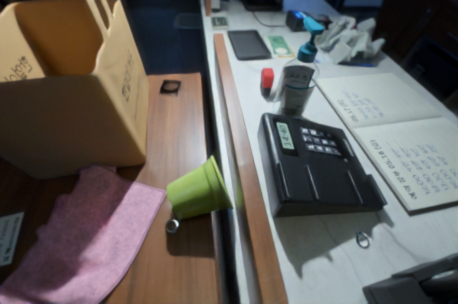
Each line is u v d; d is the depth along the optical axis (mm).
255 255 204
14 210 332
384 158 413
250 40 712
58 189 357
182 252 305
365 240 326
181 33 1748
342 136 428
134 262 294
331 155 377
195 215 308
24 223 320
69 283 264
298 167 329
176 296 273
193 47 1855
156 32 2687
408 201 360
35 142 294
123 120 306
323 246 318
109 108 275
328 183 330
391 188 382
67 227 284
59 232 281
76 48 436
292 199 288
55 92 241
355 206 323
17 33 367
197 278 286
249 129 461
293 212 321
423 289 237
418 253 318
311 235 327
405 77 619
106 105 270
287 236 325
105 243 305
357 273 298
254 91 545
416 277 242
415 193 370
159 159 403
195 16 1874
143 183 370
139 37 2585
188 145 426
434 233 338
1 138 276
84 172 355
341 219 345
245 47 681
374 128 466
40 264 281
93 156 345
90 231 298
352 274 297
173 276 286
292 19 756
